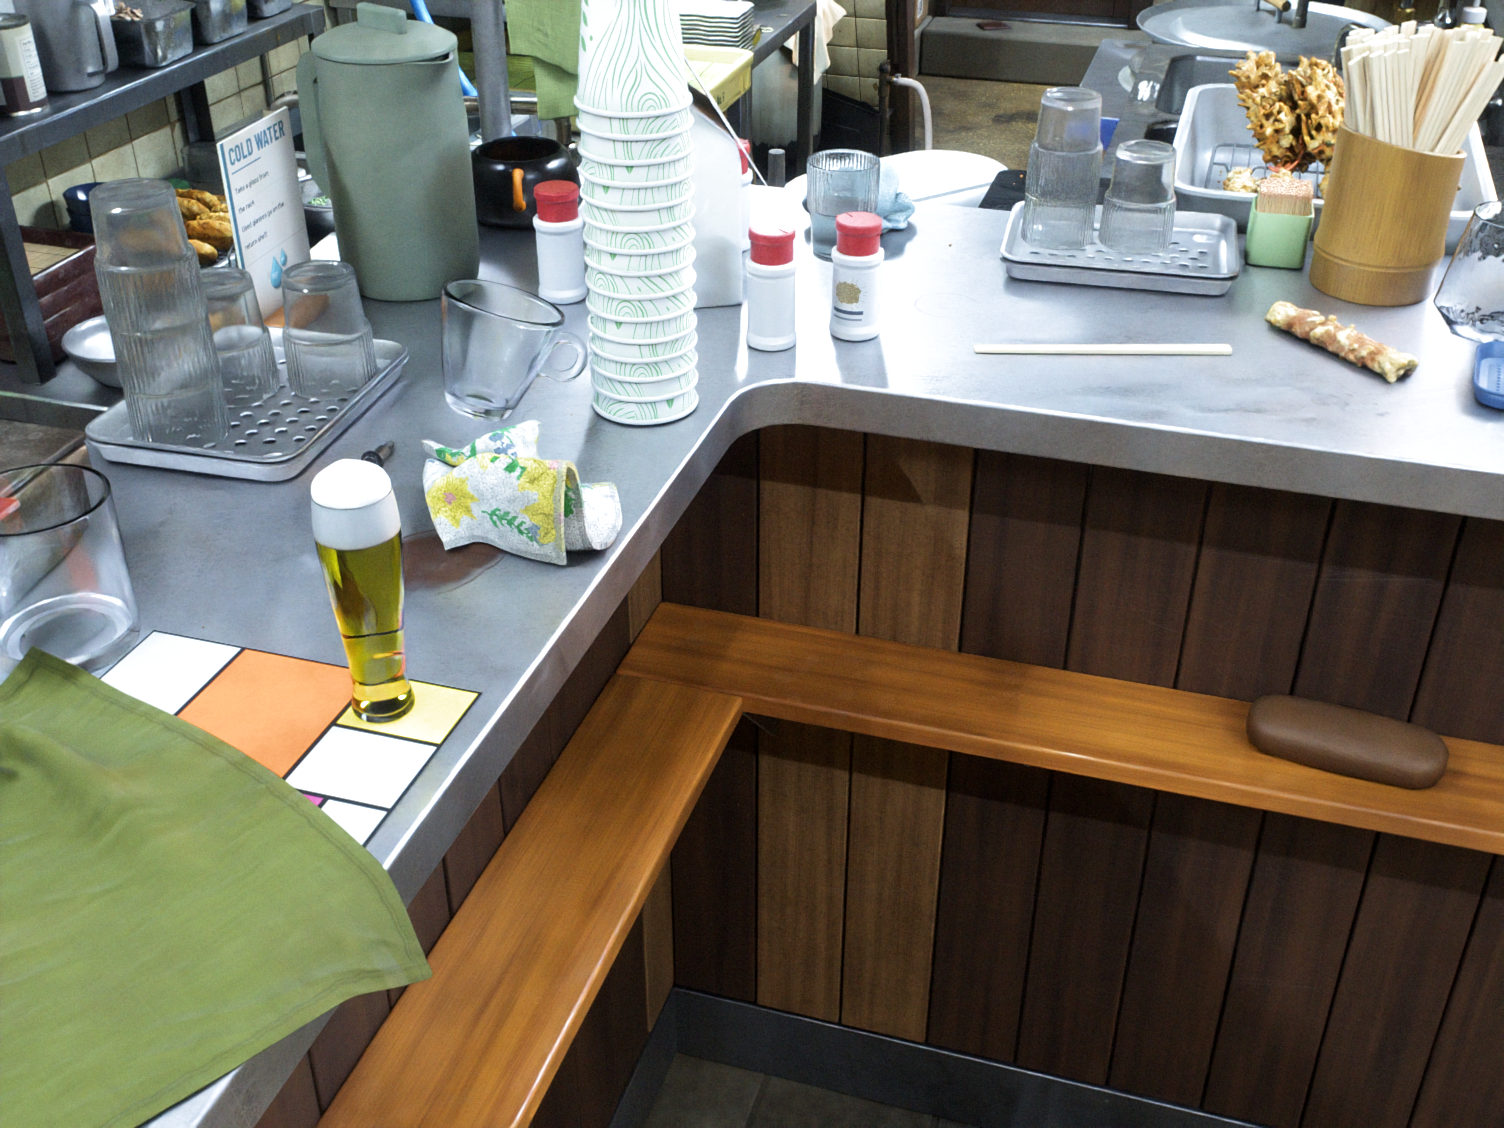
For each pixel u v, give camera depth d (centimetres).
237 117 272.5
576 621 95.5
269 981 69.5
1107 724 138.3
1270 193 140.7
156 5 217.5
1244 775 132.5
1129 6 567.9
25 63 190.5
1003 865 159.6
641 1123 177.9
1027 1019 169.1
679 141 106.9
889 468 140.2
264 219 126.6
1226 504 132.7
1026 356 126.9
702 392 121.0
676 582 153.6
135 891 74.3
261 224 126.2
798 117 397.4
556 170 150.0
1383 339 130.0
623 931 117.9
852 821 162.3
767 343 127.1
